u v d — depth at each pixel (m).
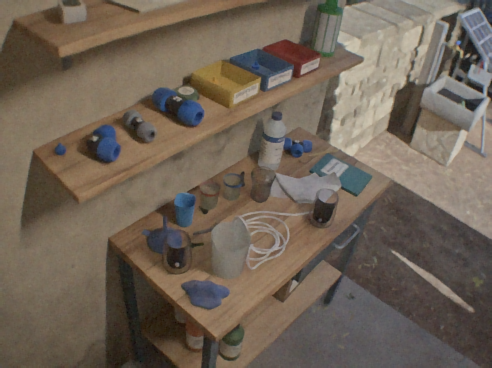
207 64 1.308
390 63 3.029
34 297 1.218
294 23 1.534
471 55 5.309
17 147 0.938
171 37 1.140
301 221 1.510
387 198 3.011
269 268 1.339
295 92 1.334
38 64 0.874
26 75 0.864
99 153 0.942
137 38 1.054
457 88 3.424
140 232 1.392
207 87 1.205
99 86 1.043
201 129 1.104
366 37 2.501
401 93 3.625
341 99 2.665
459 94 3.434
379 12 2.958
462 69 4.585
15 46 0.805
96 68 1.007
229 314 1.196
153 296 1.767
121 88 1.103
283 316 1.876
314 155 1.806
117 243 1.345
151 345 1.981
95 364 1.684
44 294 1.249
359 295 2.340
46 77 0.909
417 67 3.646
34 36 0.717
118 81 1.083
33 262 1.152
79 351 1.546
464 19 3.277
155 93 1.120
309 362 1.997
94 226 1.287
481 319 2.247
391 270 2.505
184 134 1.080
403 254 2.613
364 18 2.781
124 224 1.394
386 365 2.002
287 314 1.886
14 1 0.748
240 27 1.329
